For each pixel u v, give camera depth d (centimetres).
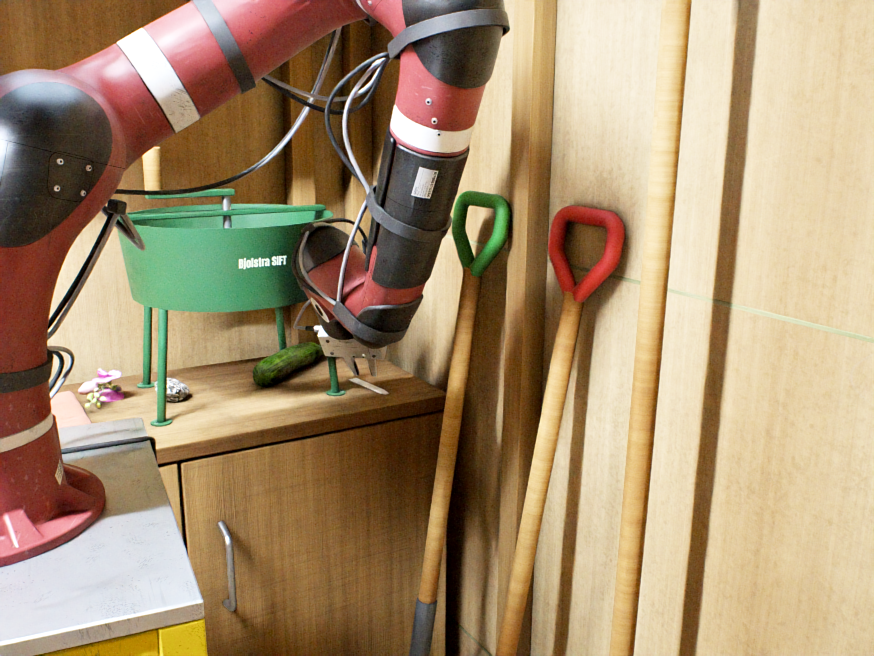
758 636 93.4
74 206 66.4
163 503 77.0
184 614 61.4
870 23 73.8
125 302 147.1
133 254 120.4
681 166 95.0
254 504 124.1
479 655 148.6
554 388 110.2
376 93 156.5
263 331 161.5
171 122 86.5
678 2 77.8
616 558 113.1
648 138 98.8
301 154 153.6
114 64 82.8
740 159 87.9
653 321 85.3
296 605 131.7
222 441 119.1
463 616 151.9
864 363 78.5
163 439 117.6
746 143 87.0
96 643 59.4
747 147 86.9
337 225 164.6
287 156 154.8
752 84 85.4
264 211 132.2
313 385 141.6
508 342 122.2
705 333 94.9
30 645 57.1
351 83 155.5
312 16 89.7
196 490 118.9
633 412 88.3
